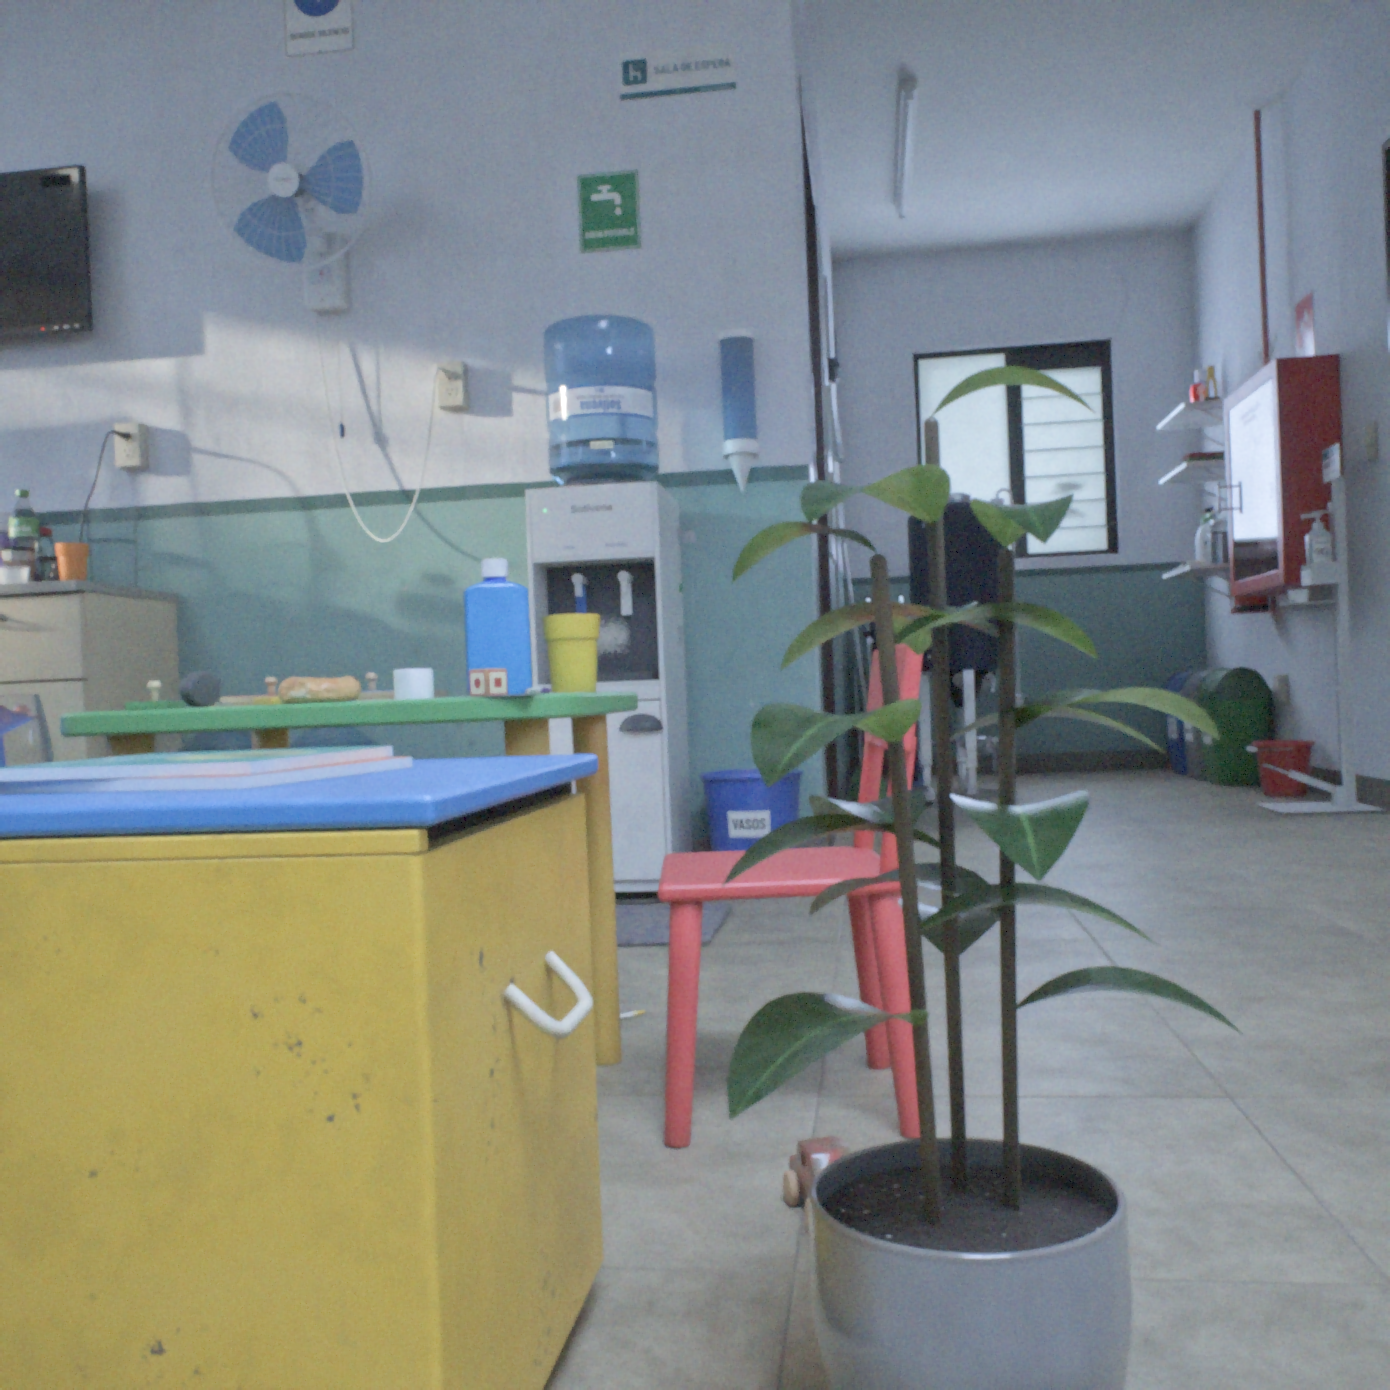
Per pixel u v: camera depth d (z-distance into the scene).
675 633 3.157
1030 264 6.657
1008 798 0.777
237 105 3.480
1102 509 6.688
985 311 6.690
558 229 3.364
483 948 0.749
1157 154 5.568
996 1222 0.761
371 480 3.438
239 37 3.478
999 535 0.772
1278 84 4.948
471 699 1.284
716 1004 1.984
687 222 3.319
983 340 6.692
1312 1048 1.632
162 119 3.509
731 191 3.303
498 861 0.784
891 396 6.758
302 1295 0.661
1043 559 6.662
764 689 3.303
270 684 1.602
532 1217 0.828
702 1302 1.016
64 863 0.677
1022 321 6.665
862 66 4.673
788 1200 1.197
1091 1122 1.393
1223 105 5.112
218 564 3.499
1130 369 6.595
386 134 3.424
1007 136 5.323
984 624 0.803
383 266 3.428
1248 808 4.521
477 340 3.396
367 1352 0.656
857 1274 0.723
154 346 3.518
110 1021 0.674
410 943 0.651
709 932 2.534
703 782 3.135
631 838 2.986
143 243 3.519
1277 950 2.210
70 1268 0.678
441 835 1.028
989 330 6.688
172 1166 0.670
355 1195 0.656
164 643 3.449
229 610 3.495
